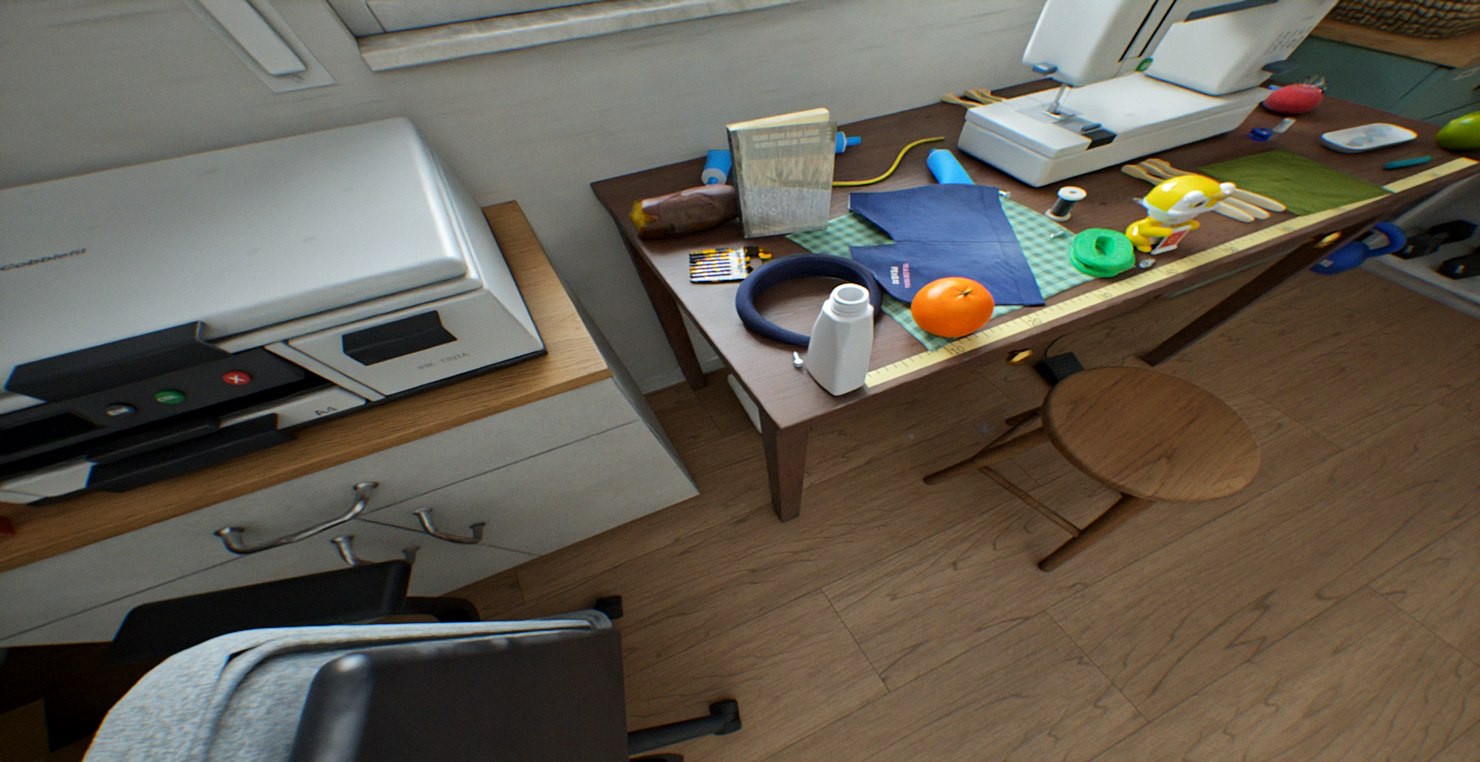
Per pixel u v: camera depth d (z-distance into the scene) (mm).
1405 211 1580
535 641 281
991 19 760
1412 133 708
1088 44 530
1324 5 586
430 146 545
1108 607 949
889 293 517
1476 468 1106
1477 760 787
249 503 462
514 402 475
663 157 739
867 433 1220
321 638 173
